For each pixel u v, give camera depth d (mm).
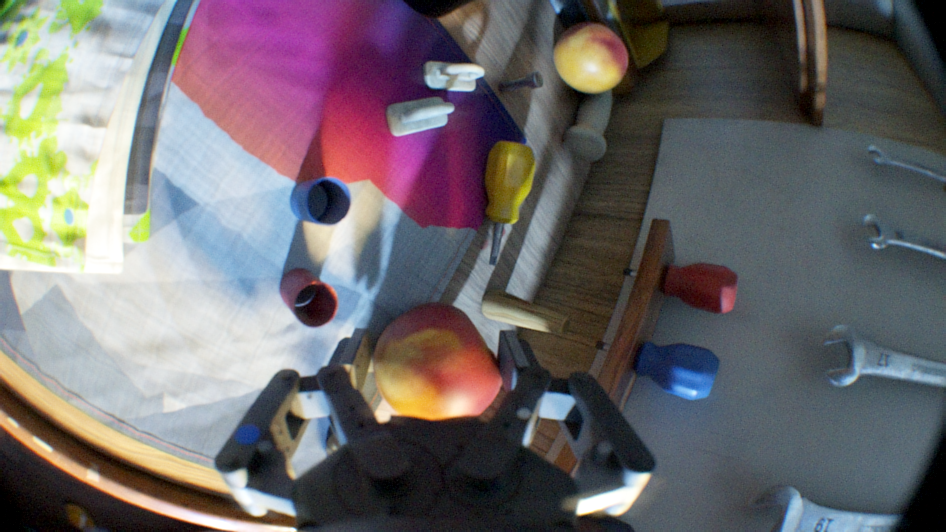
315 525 56
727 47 298
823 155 155
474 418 103
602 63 233
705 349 152
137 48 71
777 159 193
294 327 154
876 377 65
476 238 237
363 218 174
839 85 152
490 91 224
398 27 165
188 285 114
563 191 311
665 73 354
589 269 287
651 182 290
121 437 82
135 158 87
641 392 193
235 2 100
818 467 74
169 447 102
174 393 108
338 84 150
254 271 136
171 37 83
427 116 166
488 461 74
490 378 153
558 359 258
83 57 51
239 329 133
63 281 65
